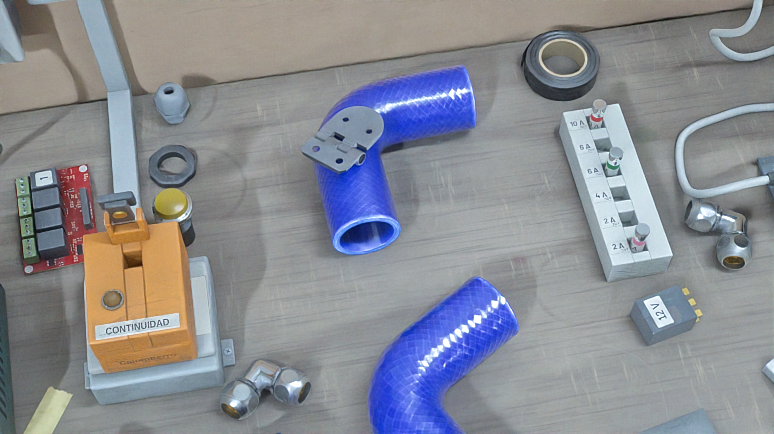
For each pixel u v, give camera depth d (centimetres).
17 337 84.1
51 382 82.4
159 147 92.2
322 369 82.7
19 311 85.1
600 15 98.0
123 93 93.5
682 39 97.2
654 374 82.4
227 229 88.5
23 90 93.5
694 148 91.8
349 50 96.3
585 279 86.2
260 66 96.0
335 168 83.6
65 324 84.6
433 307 80.9
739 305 85.0
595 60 93.9
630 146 88.8
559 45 95.3
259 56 94.9
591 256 87.1
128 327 74.7
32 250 86.1
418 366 77.5
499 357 83.1
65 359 83.2
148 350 76.3
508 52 96.7
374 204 83.8
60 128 93.2
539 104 94.0
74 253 87.1
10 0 83.6
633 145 88.9
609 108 90.6
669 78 95.2
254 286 86.0
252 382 80.2
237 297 85.6
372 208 83.6
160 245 77.7
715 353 83.2
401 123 88.6
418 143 92.2
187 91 94.9
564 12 96.9
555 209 89.1
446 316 79.3
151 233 78.1
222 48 93.3
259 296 85.6
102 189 90.3
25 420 81.0
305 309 85.1
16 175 91.0
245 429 80.6
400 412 75.9
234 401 79.0
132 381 79.1
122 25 89.1
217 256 87.3
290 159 91.6
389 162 91.4
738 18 98.3
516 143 92.2
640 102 94.1
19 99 94.4
